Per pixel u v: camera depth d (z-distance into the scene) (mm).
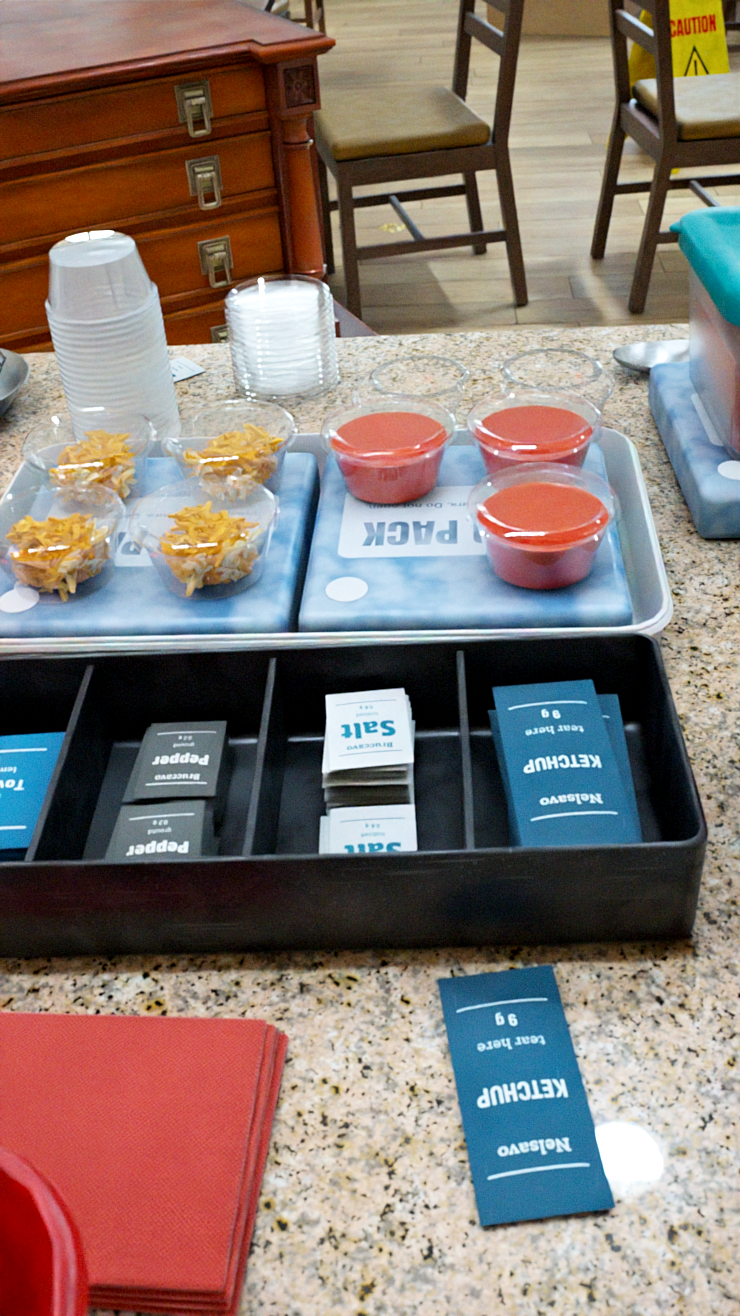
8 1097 365
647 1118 361
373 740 452
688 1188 343
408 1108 369
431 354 790
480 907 400
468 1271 329
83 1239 329
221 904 401
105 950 417
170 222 1133
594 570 530
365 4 6605
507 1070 372
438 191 3337
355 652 474
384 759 445
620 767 438
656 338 790
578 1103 364
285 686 485
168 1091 364
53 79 1008
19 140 1037
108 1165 346
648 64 3984
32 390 786
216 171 1122
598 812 413
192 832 433
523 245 3503
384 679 482
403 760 444
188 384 778
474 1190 344
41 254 1098
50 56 1063
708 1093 366
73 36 1130
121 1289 321
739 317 544
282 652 475
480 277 3328
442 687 484
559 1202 340
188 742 477
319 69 5424
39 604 536
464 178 3326
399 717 462
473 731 495
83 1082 368
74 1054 376
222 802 469
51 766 457
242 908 402
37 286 1111
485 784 471
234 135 1116
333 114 3013
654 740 464
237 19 1139
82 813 456
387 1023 394
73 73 1016
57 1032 383
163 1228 330
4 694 490
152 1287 318
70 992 411
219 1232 328
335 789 454
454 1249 334
